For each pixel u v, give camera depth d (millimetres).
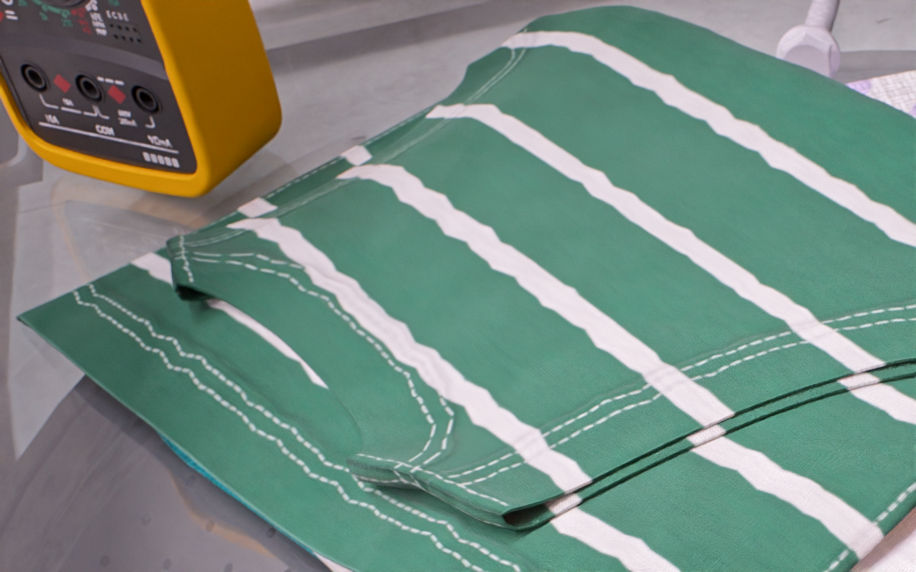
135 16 435
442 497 345
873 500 339
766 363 367
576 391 367
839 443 350
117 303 427
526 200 420
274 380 390
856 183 410
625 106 447
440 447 362
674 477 348
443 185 430
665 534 336
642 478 348
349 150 478
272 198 464
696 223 406
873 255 391
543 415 362
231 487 375
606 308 386
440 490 344
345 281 407
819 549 334
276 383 389
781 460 348
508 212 417
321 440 378
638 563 332
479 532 343
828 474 344
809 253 394
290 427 382
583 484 346
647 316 383
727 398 360
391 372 386
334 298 404
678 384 365
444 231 416
